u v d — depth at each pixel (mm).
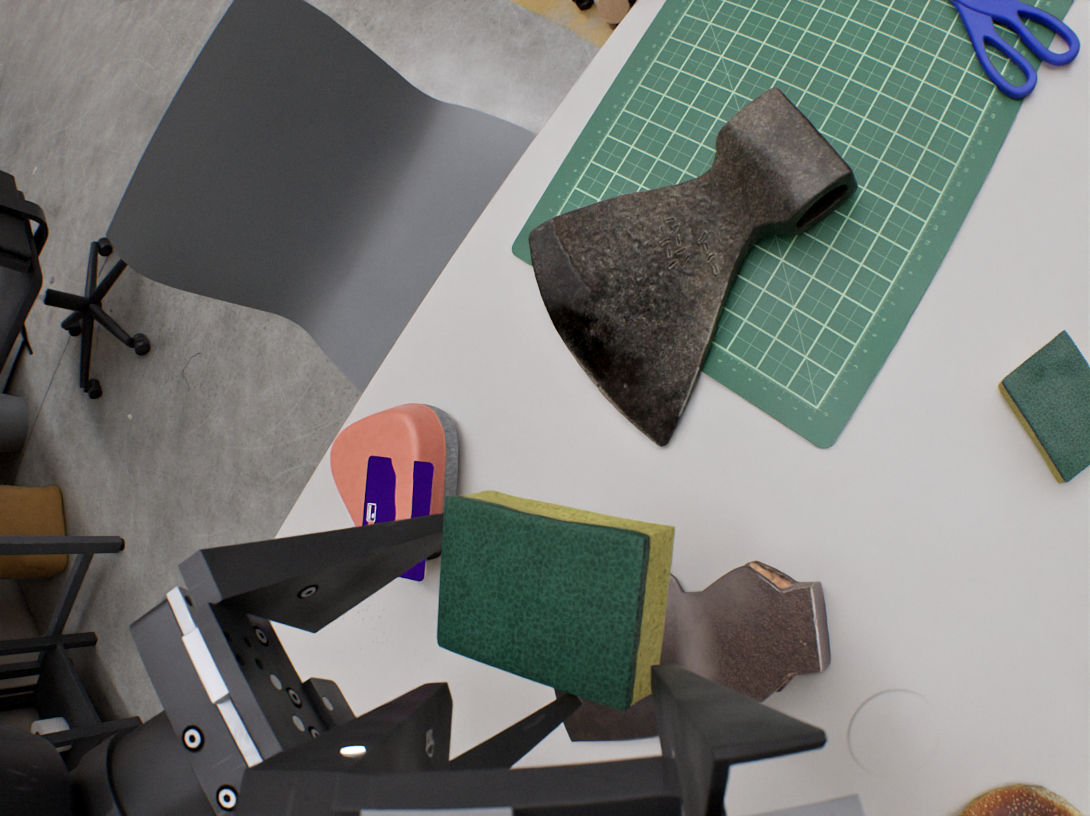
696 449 515
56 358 2307
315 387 1671
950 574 428
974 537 423
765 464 492
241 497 1755
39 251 1725
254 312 1797
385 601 621
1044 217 415
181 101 774
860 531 458
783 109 458
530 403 577
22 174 2715
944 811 405
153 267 862
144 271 855
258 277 985
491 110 1529
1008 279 426
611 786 97
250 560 218
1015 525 411
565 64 1458
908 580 440
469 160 996
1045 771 378
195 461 1853
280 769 108
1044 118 416
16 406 2347
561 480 559
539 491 566
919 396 449
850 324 471
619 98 565
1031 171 420
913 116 459
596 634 223
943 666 422
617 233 539
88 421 2148
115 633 1994
